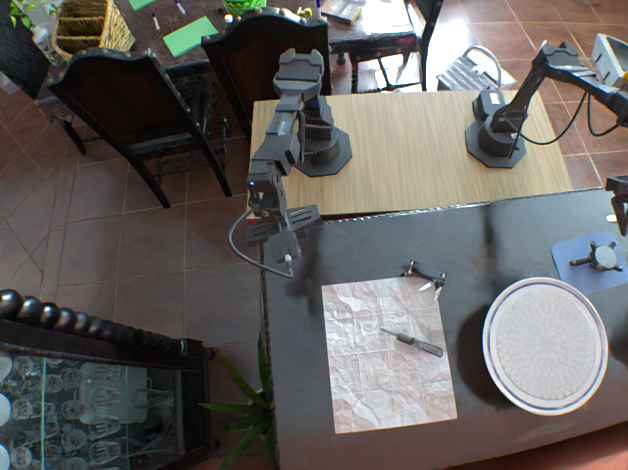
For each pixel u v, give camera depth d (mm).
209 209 2099
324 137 1110
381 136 1214
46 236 2114
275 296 909
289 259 607
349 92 2353
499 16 2584
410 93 1276
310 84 750
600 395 765
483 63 2104
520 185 1118
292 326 879
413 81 2361
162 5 1686
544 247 910
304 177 1173
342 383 824
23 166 2344
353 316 879
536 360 707
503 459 937
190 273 1963
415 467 747
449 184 1133
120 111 1409
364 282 908
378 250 936
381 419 790
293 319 885
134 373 1374
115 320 1889
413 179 1147
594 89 641
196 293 1920
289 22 1115
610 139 2122
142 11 1684
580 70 703
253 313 1864
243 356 1787
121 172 2244
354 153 1195
